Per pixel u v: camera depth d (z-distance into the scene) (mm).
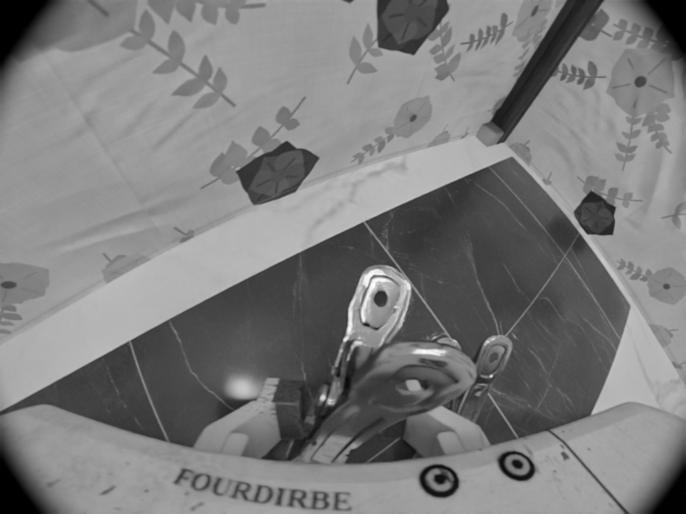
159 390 137
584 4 150
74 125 75
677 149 156
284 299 184
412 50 155
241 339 165
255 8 85
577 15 161
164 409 132
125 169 111
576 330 212
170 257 184
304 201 229
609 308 235
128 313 157
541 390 177
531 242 255
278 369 161
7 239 82
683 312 194
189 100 107
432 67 180
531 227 267
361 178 253
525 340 198
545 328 207
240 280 187
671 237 189
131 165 112
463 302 205
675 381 204
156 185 134
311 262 200
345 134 203
